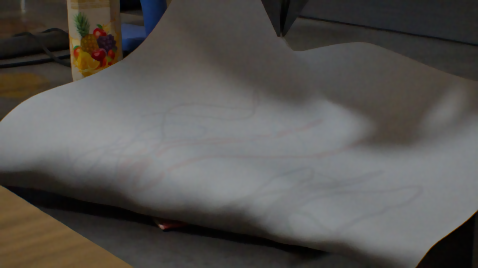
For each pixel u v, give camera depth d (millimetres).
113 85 467
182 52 487
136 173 397
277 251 377
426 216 369
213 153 401
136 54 489
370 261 357
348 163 418
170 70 481
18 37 885
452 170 398
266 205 371
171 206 392
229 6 475
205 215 386
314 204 369
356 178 402
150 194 396
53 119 430
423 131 421
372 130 437
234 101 467
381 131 434
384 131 433
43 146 418
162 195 393
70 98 448
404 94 437
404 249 348
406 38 976
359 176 404
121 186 403
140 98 460
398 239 352
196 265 363
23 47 896
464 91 415
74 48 681
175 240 391
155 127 427
